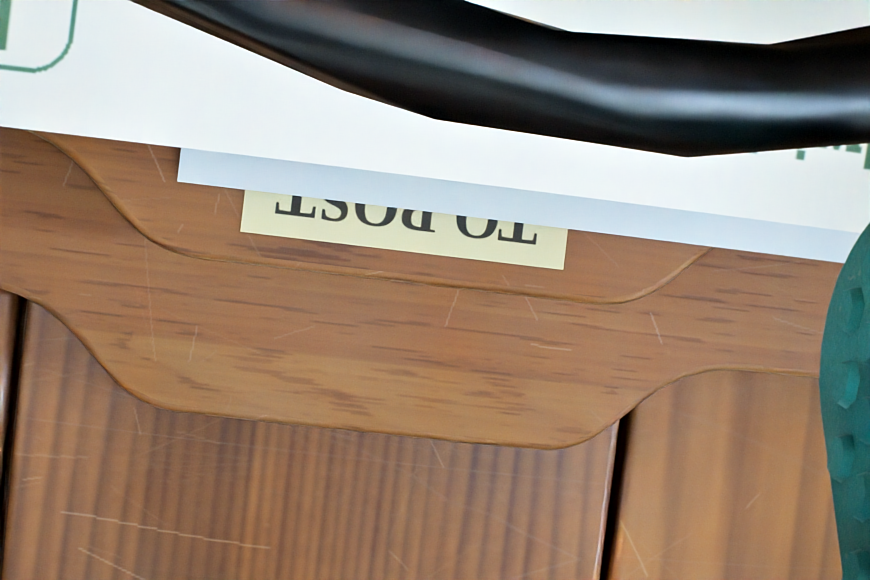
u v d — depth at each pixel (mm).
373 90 105
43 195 345
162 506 371
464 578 377
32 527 369
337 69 104
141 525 371
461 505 377
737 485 382
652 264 328
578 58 107
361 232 320
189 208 317
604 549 388
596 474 380
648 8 290
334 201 320
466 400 356
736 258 363
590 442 380
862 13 294
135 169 316
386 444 376
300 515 374
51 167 346
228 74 285
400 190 320
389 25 103
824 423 114
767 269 363
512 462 378
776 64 112
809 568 384
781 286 364
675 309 361
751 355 363
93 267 347
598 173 294
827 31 294
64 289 346
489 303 356
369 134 289
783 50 113
